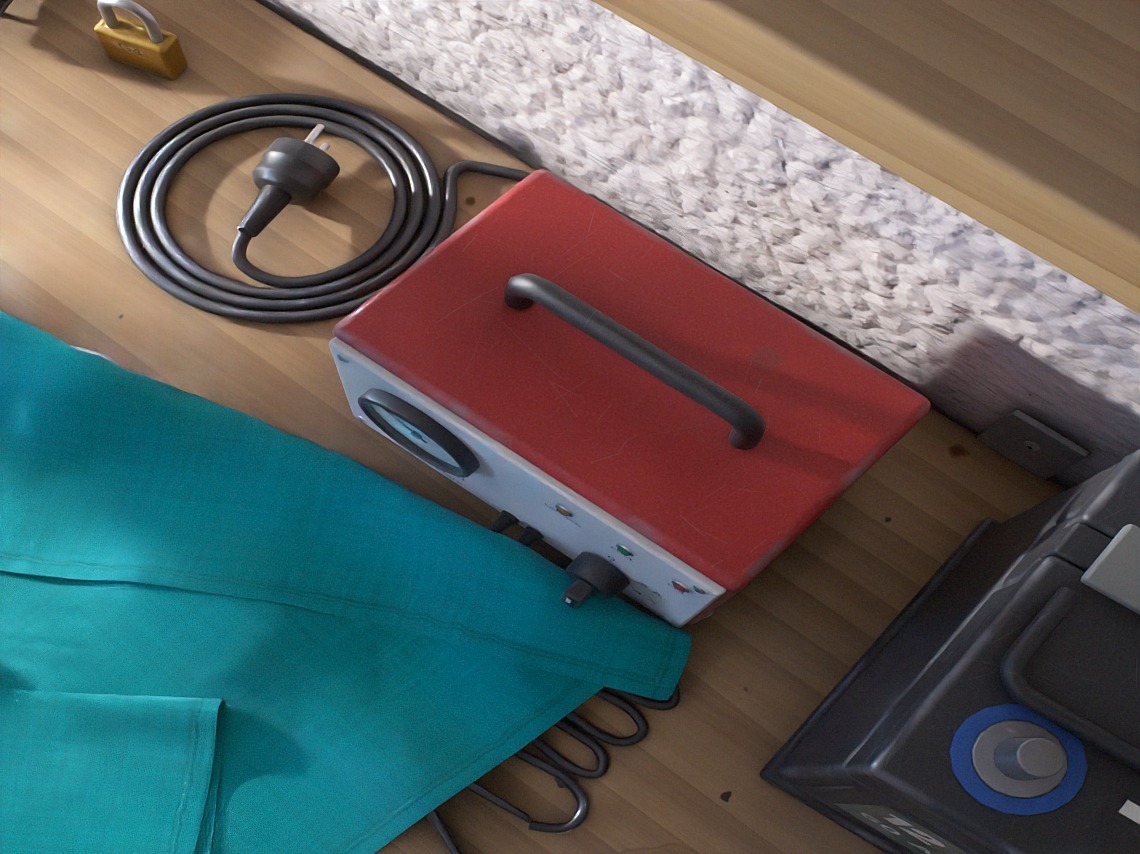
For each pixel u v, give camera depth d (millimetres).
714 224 669
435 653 615
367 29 719
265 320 680
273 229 705
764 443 537
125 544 631
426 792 585
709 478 530
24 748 598
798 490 530
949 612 562
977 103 223
